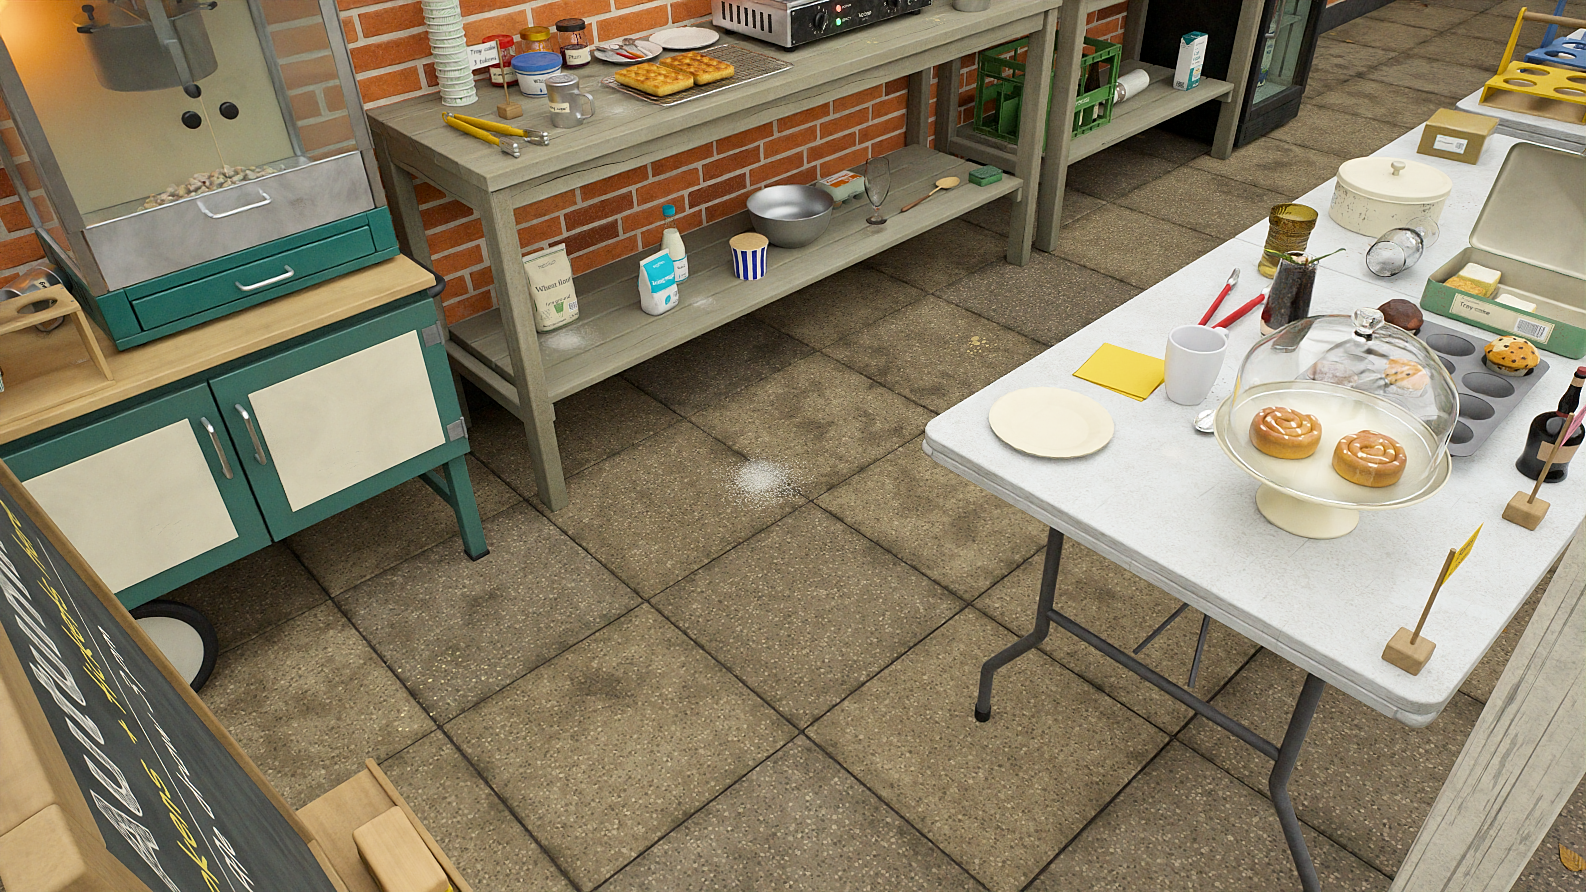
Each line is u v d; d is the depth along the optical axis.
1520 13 2.615
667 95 2.500
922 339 3.274
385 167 2.512
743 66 2.606
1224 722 1.636
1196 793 1.967
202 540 2.008
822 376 3.120
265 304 2.025
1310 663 1.270
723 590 2.419
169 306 1.889
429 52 2.509
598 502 2.680
